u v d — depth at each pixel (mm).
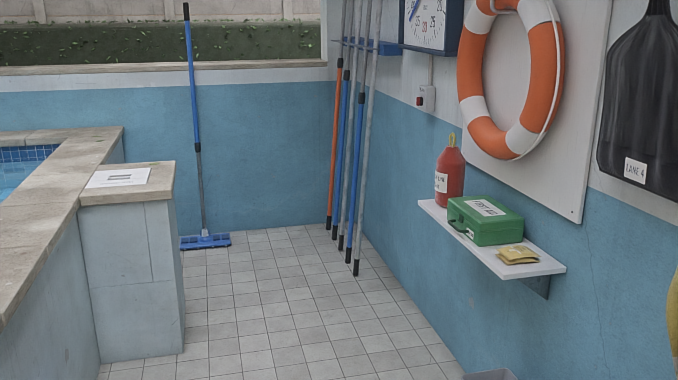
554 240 1808
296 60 4038
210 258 3752
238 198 4137
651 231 1402
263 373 2565
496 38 2029
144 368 2606
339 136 4172
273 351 2729
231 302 3187
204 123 3914
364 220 4098
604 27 1484
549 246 1838
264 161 4097
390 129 3351
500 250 1814
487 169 2171
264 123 4012
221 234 4061
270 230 4220
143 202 2451
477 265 2361
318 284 3389
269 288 3344
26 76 3567
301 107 4039
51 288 1966
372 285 3373
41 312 1837
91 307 2543
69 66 3705
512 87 1949
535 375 1982
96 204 2380
